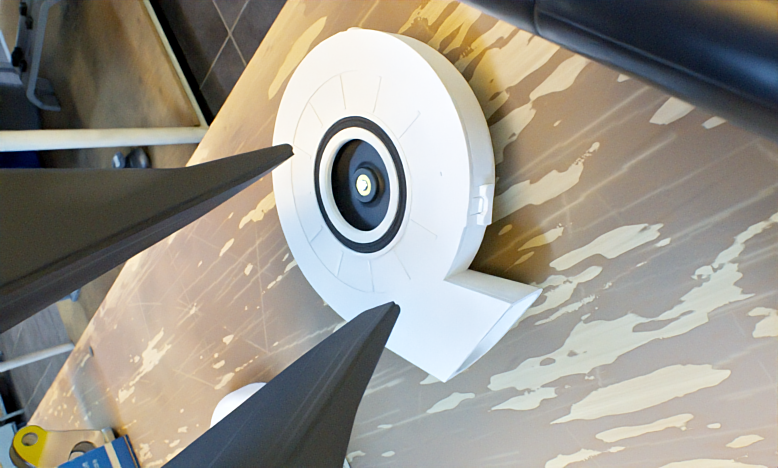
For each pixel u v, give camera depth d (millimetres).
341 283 148
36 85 2033
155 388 321
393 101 121
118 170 76
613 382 122
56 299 101
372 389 181
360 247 139
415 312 129
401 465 178
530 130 123
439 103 111
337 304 151
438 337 124
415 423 170
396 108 121
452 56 134
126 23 1543
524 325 135
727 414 106
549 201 124
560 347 129
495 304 110
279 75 182
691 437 112
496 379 144
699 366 108
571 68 114
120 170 77
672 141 104
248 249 217
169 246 268
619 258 115
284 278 204
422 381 164
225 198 102
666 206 107
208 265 244
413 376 166
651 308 113
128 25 1537
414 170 120
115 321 346
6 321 88
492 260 137
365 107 128
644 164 108
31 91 1923
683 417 112
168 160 1532
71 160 2099
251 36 1438
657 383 115
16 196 65
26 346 4205
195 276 255
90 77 1804
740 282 100
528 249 130
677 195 105
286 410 98
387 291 135
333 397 92
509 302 108
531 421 139
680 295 108
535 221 127
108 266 98
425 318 126
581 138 116
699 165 101
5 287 61
